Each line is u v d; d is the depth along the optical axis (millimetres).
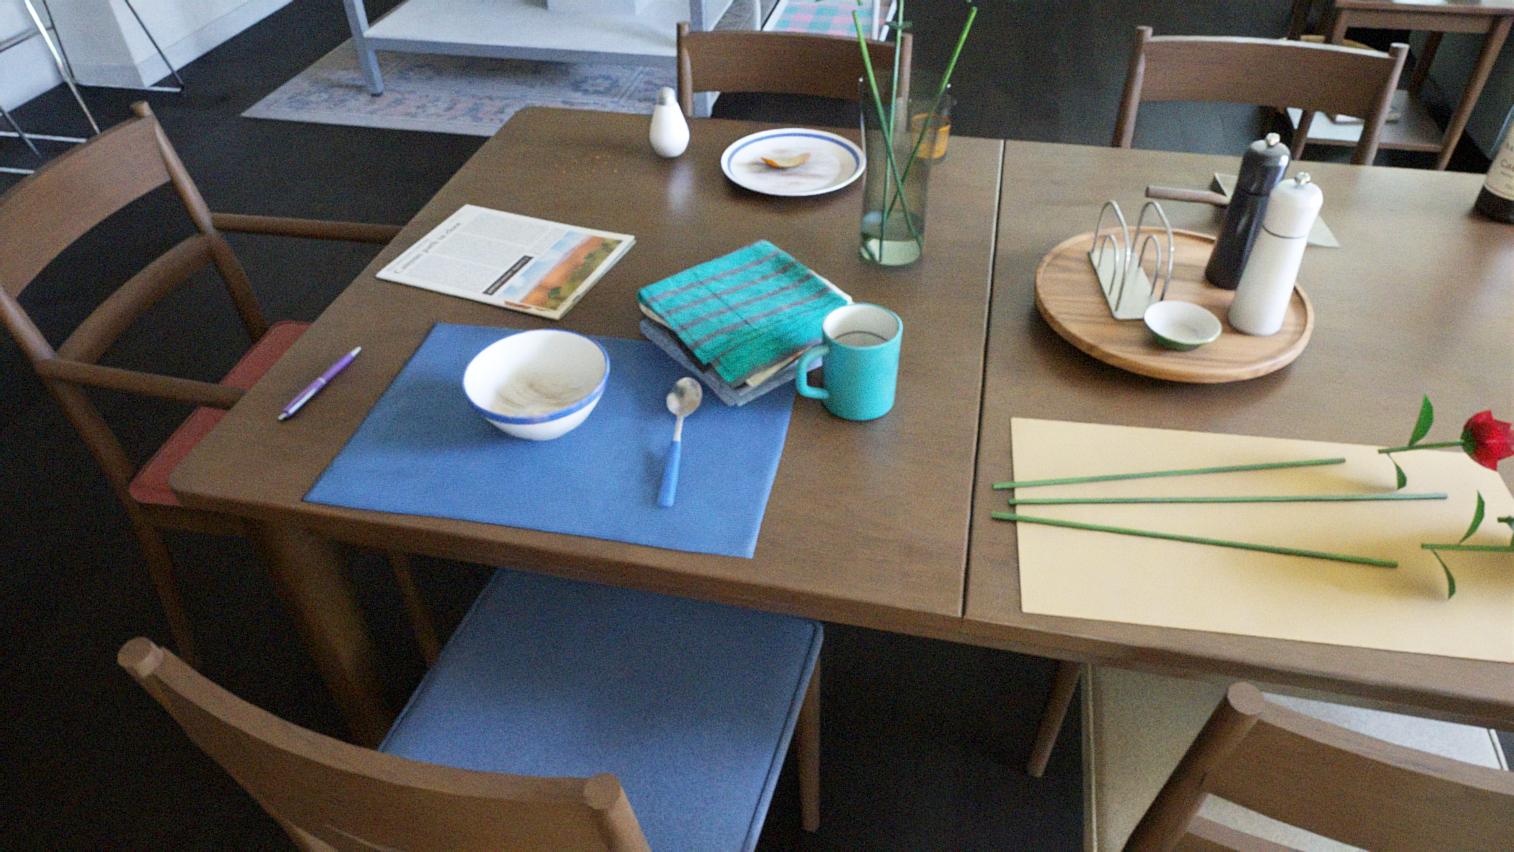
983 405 1102
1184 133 3288
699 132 1643
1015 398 1109
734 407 1108
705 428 1082
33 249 1375
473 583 1914
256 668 1779
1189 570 915
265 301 2674
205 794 1598
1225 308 1174
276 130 3491
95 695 1745
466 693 1176
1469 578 900
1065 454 1037
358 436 1087
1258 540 941
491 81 3759
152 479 1476
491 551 978
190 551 1996
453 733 1134
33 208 1374
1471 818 674
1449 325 1190
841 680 1728
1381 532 944
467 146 3355
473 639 1240
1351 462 1016
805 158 1521
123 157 1508
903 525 969
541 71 3820
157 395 1320
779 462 1040
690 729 1127
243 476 1046
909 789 1573
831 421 1087
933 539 954
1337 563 917
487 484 1025
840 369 1048
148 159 1545
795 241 1374
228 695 735
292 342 1725
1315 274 1279
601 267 1327
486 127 3453
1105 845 1025
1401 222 1370
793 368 1144
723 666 1194
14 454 2232
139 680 755
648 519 982
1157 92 1705
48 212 1400
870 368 1039
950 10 4222
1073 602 891
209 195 3139
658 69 3805
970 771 1593
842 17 3807
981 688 1708
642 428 1085
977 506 985
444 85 3742
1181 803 798
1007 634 887
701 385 1138
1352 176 1472
